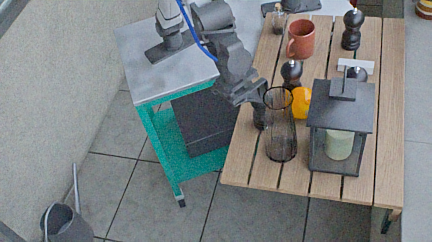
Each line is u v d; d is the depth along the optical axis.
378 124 1.107
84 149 2.096
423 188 1.012
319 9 1.470
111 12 2.189
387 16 2.075
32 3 1.631
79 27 1.940
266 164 1.083
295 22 1.258
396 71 1.202
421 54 1.260
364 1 2.515
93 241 1.840
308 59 1.277
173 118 1.896
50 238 1.691
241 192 1.884
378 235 1.443
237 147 1.127
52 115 1.827
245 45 1.415
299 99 1.093
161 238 1.806
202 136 1.689
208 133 1.694
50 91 1.796
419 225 0.961
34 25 1.656
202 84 1.365
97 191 1.988
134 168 2.039
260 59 1.306
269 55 1.311
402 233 0.956
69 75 1.910
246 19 1.491
